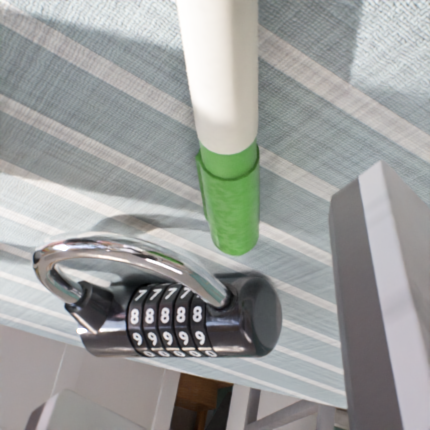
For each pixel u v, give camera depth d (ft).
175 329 0.822
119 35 0.475
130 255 0.698
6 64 0.529
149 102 0.539
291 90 0.496
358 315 0.195
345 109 0.506
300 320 0.960
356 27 0.431
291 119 0.528
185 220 0.723
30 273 0.966
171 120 0.556
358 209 0.233
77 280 0.961
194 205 0.688
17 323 1.227
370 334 0.186
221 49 0.395
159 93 0.526
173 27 0.458
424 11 0.413
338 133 0.535
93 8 0.457
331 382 1.249
